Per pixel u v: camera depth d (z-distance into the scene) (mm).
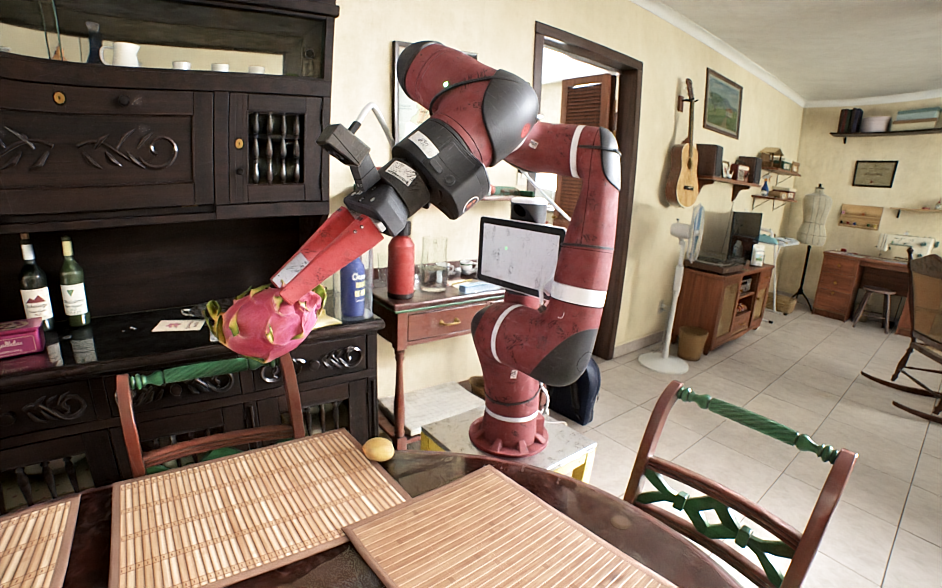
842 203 4610
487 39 2054
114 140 1091
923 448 2059
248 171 1334
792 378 2937
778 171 4172
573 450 1106
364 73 1767
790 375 2990
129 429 834
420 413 2019
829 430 2232
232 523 609
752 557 1406
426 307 1721
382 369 2161
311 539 600
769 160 4217
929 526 1547
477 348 1052
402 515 663
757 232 3848
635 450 2130
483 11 2002
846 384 2824
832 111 4557
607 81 2837
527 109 489
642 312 3394
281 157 1381
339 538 608
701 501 885
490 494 727
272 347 432
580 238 824
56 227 1049
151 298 1482
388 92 1848
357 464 788
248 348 428
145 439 1179
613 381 2912
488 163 499
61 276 1216
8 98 932
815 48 3038
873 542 1457
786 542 720
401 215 446
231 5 1169
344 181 1838
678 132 3170
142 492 641
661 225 3283
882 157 4235
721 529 843
